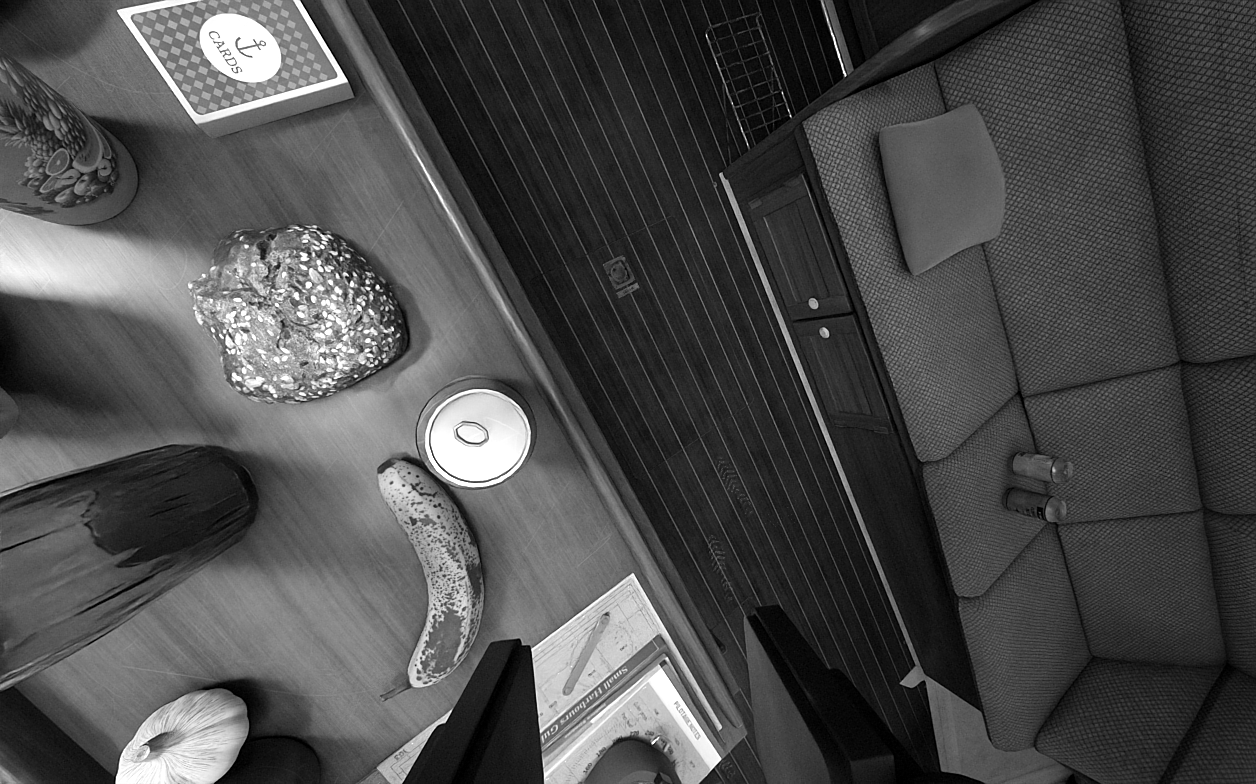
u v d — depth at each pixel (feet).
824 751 0.172
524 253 3.479
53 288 0.833
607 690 1.275
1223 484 3.536
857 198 3.088
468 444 0.791
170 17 0.829
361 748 1.082
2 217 0.803
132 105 0.860
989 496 3.808
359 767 1.083
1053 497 3.601
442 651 1.043
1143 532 3.976
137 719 0.916
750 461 4.460
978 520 3.782
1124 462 3.783
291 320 0.866
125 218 0.866
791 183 3.509
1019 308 3.605
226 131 0.907
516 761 0.228
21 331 0.820
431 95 3.164
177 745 0.831
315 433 1.008
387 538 1.078
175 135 0.887
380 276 1.007
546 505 1.228
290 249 0.878
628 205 3.794
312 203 0.981
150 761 0.802
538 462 1.212
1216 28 2.570
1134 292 3.318
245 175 0.933
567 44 3.516
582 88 3.582
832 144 3.002
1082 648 4.595
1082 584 4.351
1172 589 4.071
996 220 3.094
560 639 1.260
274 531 0.988
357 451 1.042
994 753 6.048
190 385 0.918
